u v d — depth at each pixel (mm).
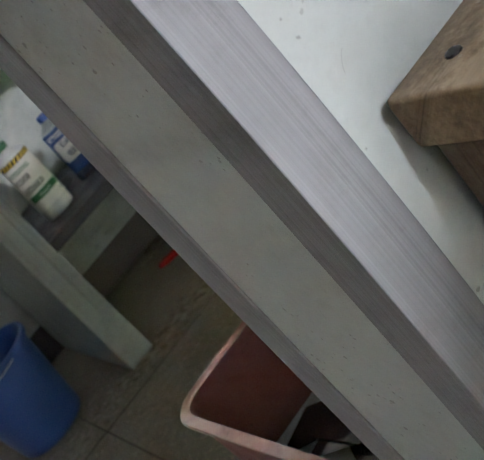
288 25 262
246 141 258
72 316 2144
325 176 266
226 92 250
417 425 361
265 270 333
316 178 265
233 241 331
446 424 339
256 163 265
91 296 2132
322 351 363
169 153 305
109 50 272
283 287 335
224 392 891
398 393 345
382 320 296
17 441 2157
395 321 290
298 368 397
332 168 268
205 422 820
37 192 2207
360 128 275
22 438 2148
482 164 271
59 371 2522
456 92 246
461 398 305
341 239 269
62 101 330
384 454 418
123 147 328
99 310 2141
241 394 900
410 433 374
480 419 308
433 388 314
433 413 338
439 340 288
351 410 396
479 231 300
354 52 274
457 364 292
